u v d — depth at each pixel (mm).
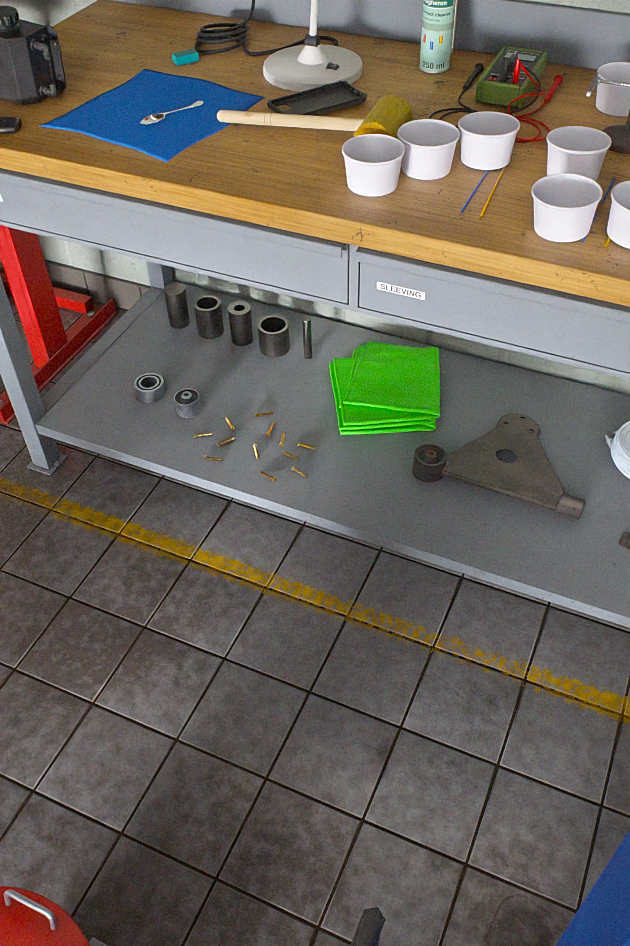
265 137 1463
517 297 1249
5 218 1621
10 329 1895
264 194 1330
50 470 2182
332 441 2011
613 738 1661
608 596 1695
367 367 2121
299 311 2378
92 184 1430
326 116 1434
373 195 1317
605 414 2053
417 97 1560
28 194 1553
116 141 1465
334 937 1432
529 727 1681
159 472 1990
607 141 1311
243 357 2231
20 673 1790
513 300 1284
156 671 1785
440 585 1918
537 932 1428
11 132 1492
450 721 1693
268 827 1559
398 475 1931
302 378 2168
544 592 1712
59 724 1707
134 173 1387
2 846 1545
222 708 1724
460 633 1832
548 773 1616
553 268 1185
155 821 1571
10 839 1553
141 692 1752
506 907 1456
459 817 1563
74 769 1642
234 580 1941
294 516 1887
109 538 2032
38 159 1442
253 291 2399
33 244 2221
